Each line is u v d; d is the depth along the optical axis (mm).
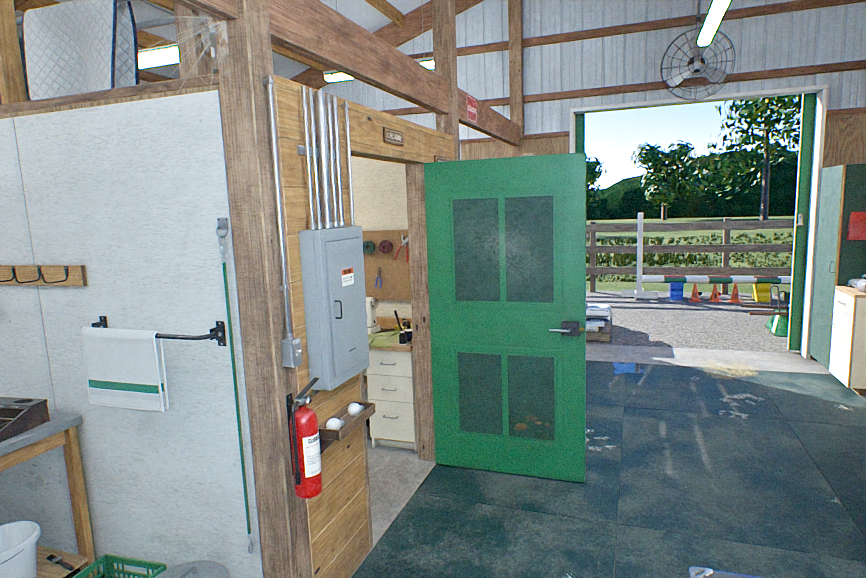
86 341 2257
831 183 5272
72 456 2505
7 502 2801
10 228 2484
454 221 3475
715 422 4323
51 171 2343
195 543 2391
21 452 2323
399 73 3208
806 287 5880
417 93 3476
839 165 5516
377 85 3036
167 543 2451
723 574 2076
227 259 2101
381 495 3421
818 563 2641
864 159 5439
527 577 2623
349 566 2661
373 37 2885
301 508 2263
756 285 9084
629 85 6139
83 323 2418
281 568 2225
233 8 1883
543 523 3057
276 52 6336
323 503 2427
